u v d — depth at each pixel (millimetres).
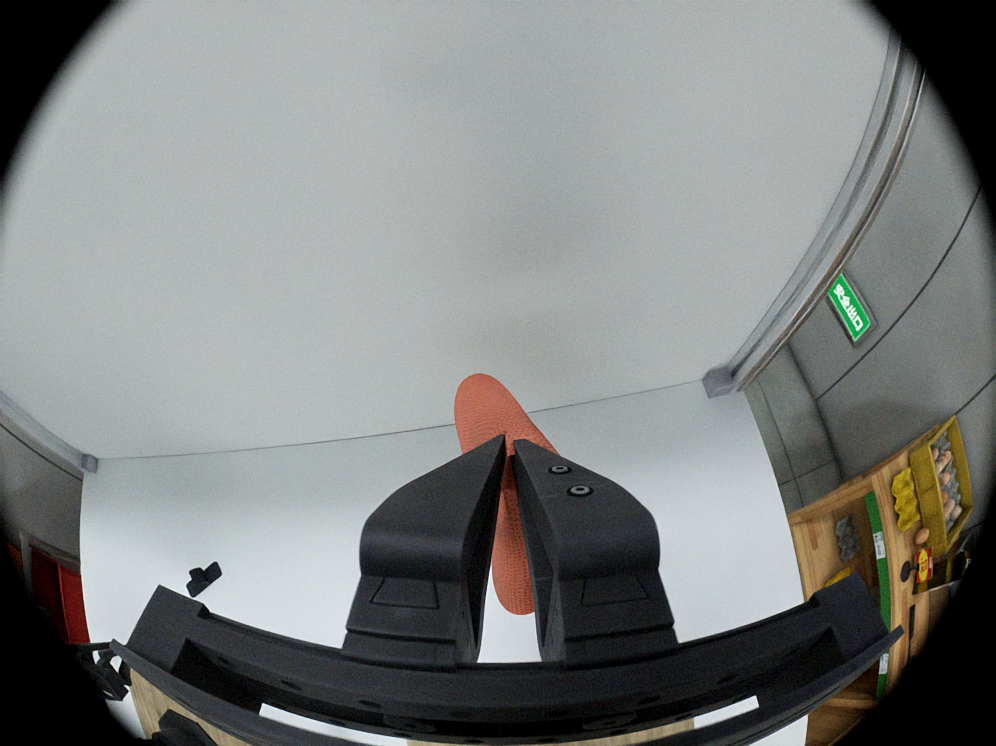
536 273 367
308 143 221
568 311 425
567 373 545
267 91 182
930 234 601
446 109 221
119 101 135
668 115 236
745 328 516
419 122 226
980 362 433
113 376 379
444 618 58
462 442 226
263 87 178
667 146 259
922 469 552
